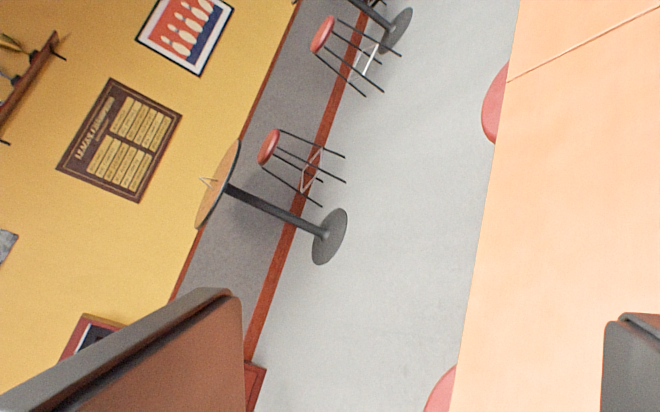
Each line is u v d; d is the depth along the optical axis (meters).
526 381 0.395
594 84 0.476
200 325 0.056
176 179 3.603
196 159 3.723
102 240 3.231
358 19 5.022
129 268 3.297
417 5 3.878
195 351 0.055
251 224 3.890
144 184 3.448
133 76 3.559
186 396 0.053
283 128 4.240
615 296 0.360
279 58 4.355
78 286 3.099
